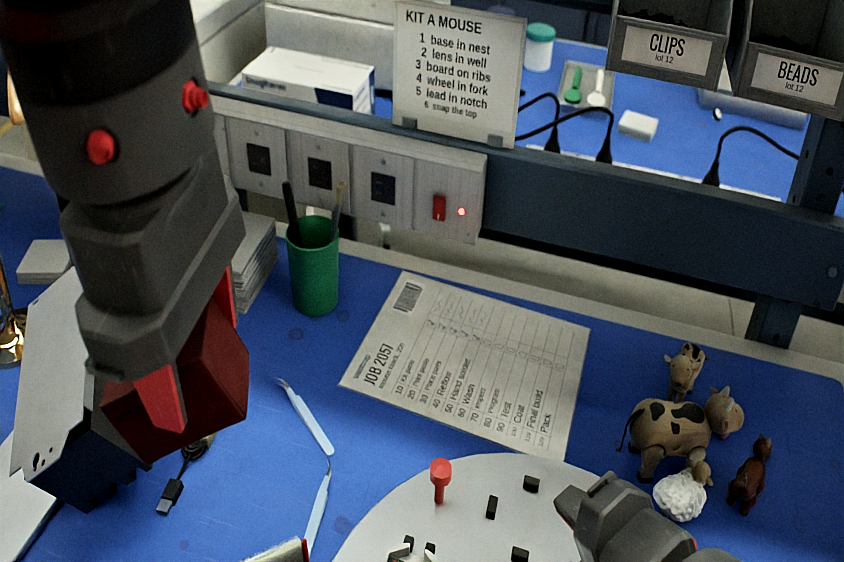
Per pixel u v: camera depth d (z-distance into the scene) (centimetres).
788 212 80.1
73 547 64.1
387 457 74.2
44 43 26.3
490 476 68.8
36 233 100.2
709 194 82.0
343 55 144.2
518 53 81.8
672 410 71.0
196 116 32.0
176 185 33.3
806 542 68.6
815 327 243.8
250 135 91.2
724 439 78.2
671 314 245.0
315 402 79.3
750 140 141.4
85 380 60.6
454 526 64.5
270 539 66.3
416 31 84.2
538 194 87.8
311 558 65.1
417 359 85.1
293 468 72.5
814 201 80.9
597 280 257.3
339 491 70.7
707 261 85.3
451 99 86.8
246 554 65.0
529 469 69.7
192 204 35.9
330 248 85.8
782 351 90.3
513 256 265.6
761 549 68.0
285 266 97.6
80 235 32.3
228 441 74.6
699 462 67.9
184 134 31.4
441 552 62.4
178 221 34.8
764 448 70.1
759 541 68.7
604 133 139.6
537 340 88.9
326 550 65.8
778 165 134.2
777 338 90.8
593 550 44.9
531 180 87.2
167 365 35.4
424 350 86.4
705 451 77.1
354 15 139.5
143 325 33.8
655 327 92.6
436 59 85.1
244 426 76.2
